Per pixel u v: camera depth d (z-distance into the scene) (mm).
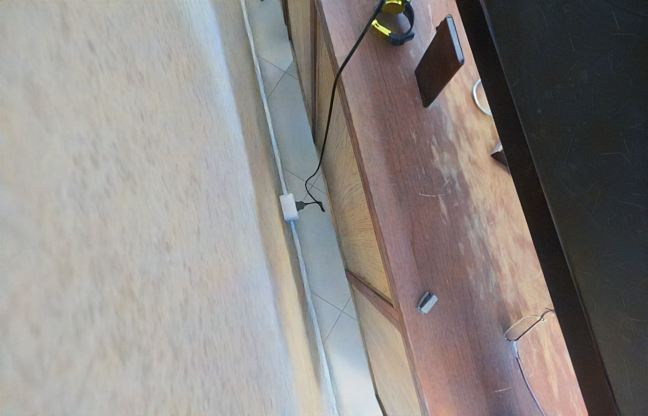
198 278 174
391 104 413
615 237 189
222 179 281
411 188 399
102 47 130
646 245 173
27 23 91
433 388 367
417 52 423
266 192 607
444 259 388
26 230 75
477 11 307
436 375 369
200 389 146
